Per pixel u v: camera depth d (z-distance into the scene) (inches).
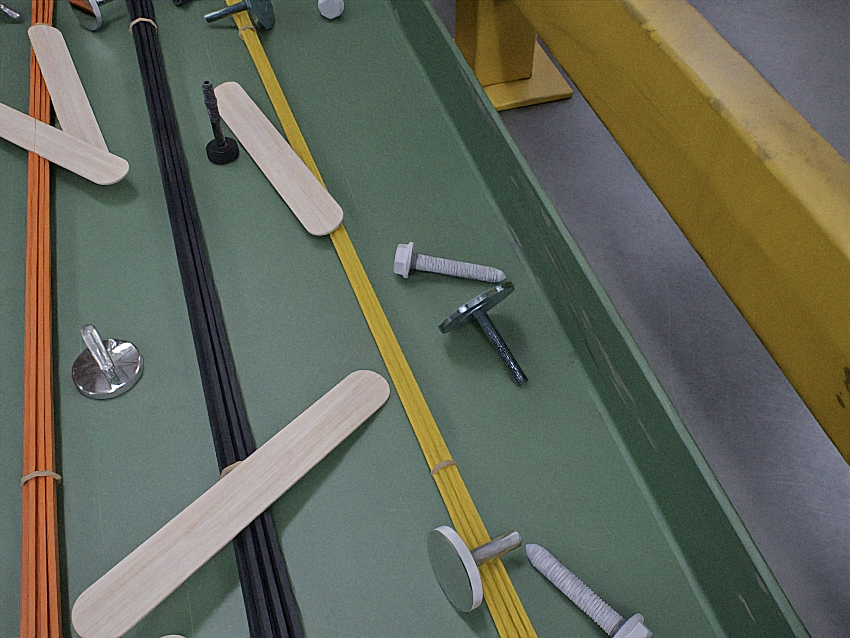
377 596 11.24
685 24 18.03
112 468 12.51
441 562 11.00
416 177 16.90
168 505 12.12
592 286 12.60
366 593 11.27
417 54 19.64
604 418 13.11
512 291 13.90
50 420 12.62
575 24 21.38
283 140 17.09
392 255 15.46
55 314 14.51
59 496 12.20
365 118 18.19
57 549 11.42
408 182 16.80
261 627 10.52
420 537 11.81
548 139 28.43
